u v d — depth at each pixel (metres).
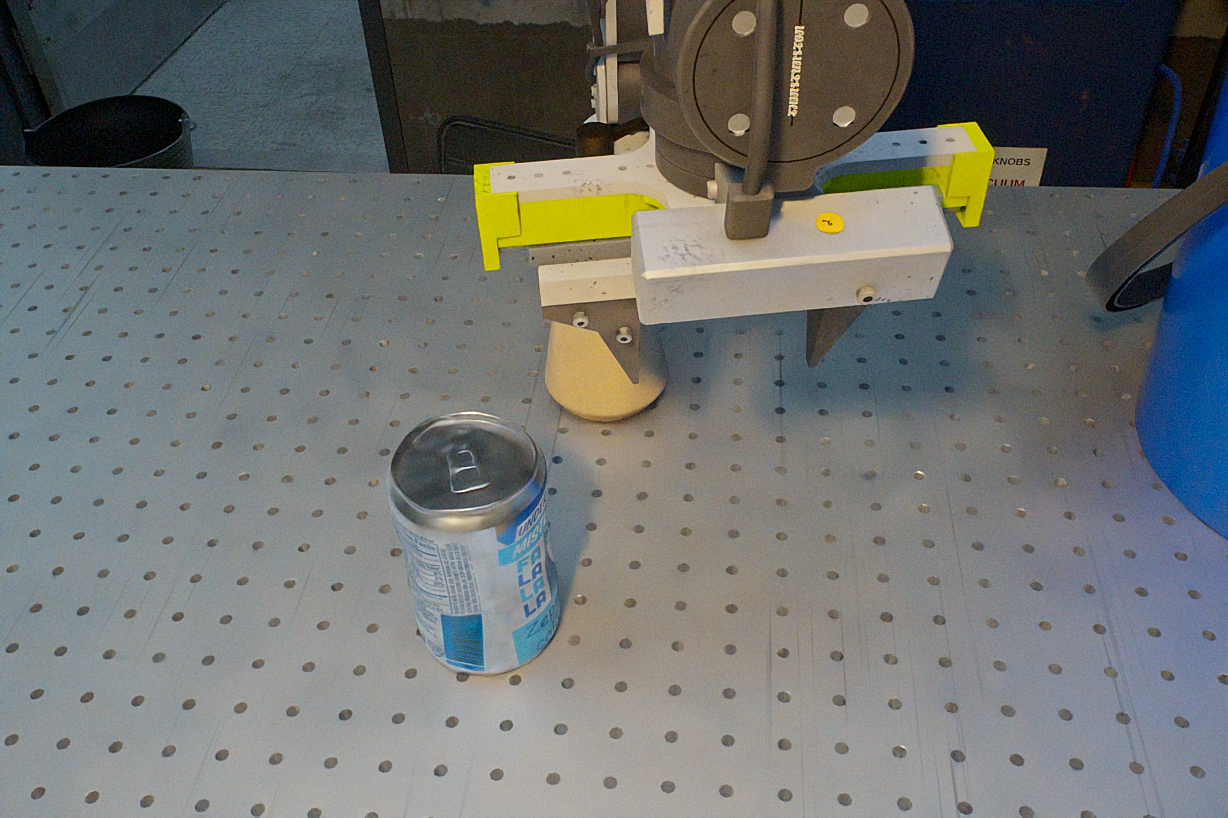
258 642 0.567
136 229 0.856
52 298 0.793
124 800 0.506
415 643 0.563
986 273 0.776
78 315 0.777
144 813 0.501
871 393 0.689
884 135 0.421
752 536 0.608
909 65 0.298
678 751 0.514
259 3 3.460
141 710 0.540
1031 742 0.511
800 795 0.496
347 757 0.518
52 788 0.511
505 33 2.263
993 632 0.556
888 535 0.605
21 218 0.873
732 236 0.324
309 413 0.694
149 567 0.606
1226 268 0.535
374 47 2.315
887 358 0.713
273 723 0.532
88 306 0.785
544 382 0.708
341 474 0.654
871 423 0.669
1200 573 0.578
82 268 0.820
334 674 0.551
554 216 0.412
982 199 0.425
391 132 2.440
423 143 2.452
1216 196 0.472
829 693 0.534
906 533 0.605
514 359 0.725
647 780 0.504
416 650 0.560
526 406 0.692
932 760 0.506
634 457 0.655
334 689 0.545
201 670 0.556
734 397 0.691
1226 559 0.584
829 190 0.417
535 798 0.499
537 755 0.515
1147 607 0.564
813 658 0.548
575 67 2.292
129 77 2.998
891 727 0.519
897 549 0.597
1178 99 1.622
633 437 0.668
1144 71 1.489
